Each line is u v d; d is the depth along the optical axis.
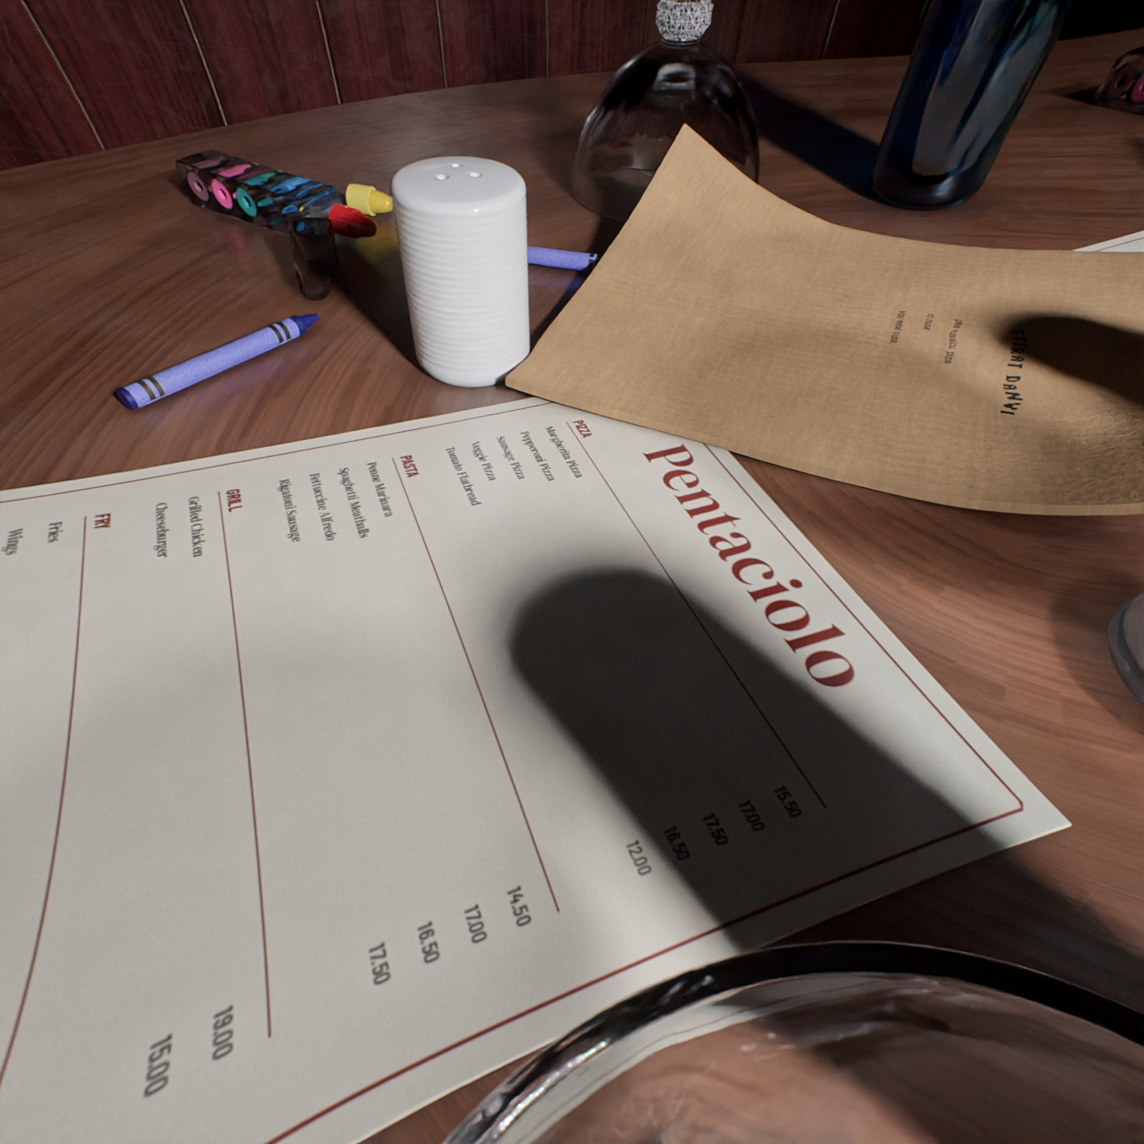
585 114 0.571
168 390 0.303
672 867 0.175
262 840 0.178
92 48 0.918
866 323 0.351
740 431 0.289
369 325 0.351
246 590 0.232
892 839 0.181
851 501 0.270
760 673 0.213
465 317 0.293
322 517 0.256
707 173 0.411
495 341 0.303
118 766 0.191
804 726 0.202
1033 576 0.245
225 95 0.963
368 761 0.192
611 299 0.360
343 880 0.172
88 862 0.175
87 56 0.921
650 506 0.263
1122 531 0.261
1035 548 0.254
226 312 0.355
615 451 0.285
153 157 0.476
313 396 0.310
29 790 0.187
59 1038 0.154
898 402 0.307
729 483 0.273
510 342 0.309
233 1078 0.148
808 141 0.533
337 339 0.342
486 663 0.214
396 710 0.203
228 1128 0.144
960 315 0.356
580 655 0.216
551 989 0.157
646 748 0.196
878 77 0.623
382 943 0.163
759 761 0.194
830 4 1.116
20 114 0.940
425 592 0.233
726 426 0.291
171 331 0.341
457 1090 0.147
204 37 0.929
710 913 0.168
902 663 0.217
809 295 0.370
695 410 0.297
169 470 0.271
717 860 0.176
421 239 0.275
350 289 0.375
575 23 1.022
